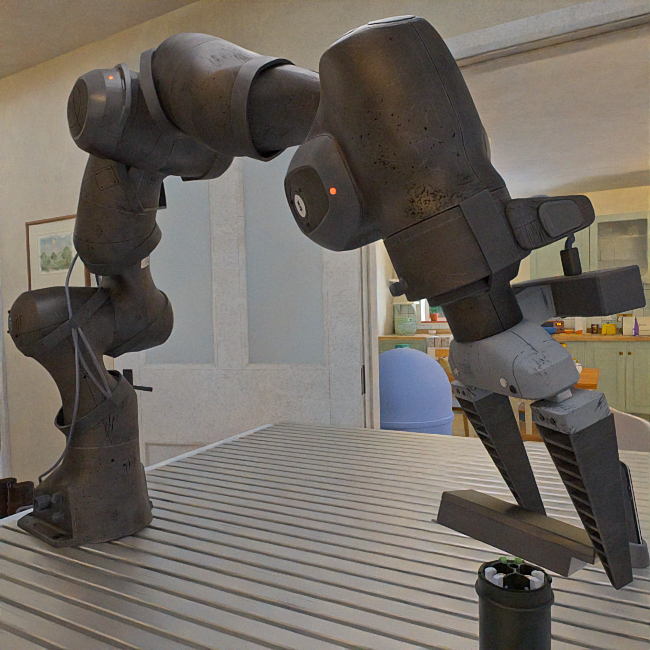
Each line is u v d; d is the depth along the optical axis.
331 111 0.354
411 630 0.564
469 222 0.318
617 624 0.563
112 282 0.838
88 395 0.804
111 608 0.621
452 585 0.653
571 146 4.154
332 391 1.774
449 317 0.361
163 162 0.686
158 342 0.906
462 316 0.351
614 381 5.350
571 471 0.316
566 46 1.509
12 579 0.702
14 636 0.570
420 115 0.314
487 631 0.500
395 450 1.279
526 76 2.852
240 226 1.829
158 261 2.241
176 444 1.923
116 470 0.824
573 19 1.447
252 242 1.838
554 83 2.951
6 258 2.749
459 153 0.321
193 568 0.714
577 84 2.971
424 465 1.151
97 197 0.744
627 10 1.388
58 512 0.820
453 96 0.319
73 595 0.652
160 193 0.832
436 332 6.784
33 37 2.313
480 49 1.572
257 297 1.838
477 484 1.021
